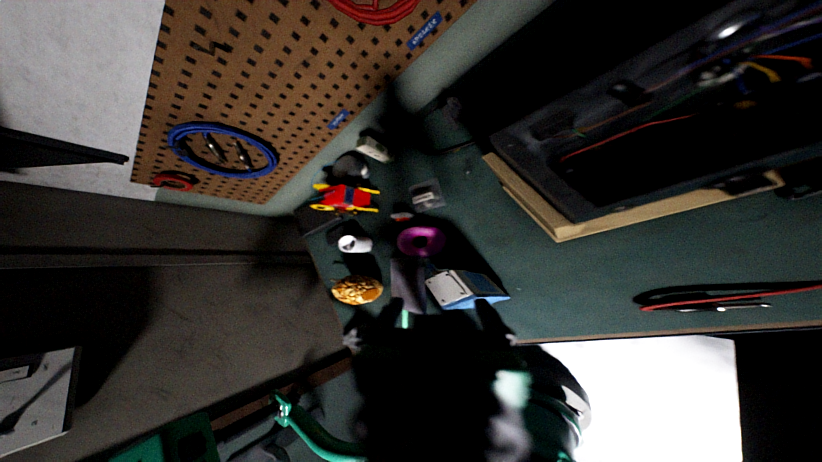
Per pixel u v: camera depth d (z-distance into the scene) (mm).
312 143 453
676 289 229
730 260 211
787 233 194
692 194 219
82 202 436
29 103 289
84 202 439
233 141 404
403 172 456
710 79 147
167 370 358
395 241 456
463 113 376
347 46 299
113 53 261
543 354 396
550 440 254
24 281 327
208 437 240
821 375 623
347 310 531
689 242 226
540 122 181
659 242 238
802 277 188
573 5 299
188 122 350
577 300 276
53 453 257
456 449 54
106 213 450
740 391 702
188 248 505
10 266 324
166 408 331
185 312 423
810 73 118
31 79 266
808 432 632
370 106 414
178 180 428
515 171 223
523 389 89
